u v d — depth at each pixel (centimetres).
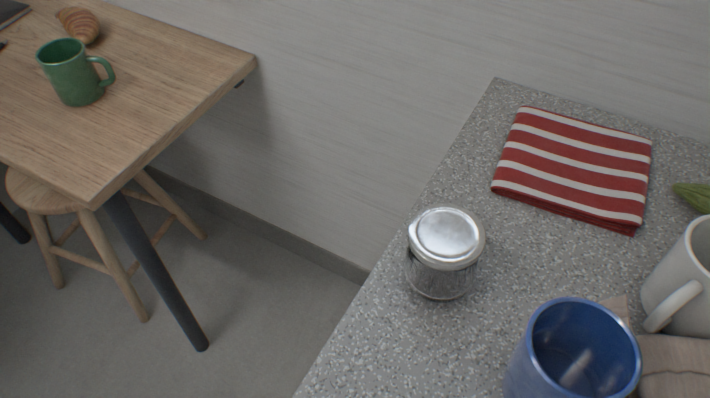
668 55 65.0
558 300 38.9
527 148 61.2
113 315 148.1
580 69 72.2
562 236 54.3
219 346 141.8
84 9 106.9
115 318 147.5
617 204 55.5
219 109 126.3
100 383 135.6
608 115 66.3
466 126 65.2
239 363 138.7
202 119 133.7
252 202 152.7
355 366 45.5
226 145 136.9
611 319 38.3
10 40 108.0
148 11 113.1
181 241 164.4
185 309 124.1
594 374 42.8
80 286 154.3
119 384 135.4
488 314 48.6
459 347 46.6
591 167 59.5
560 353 45.5
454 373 45.1
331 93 101.7
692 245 47.2
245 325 145.8
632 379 35.1
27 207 117.1
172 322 146.5
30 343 142.9
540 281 50.8
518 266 52.0
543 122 64.0
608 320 38.6
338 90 100.1
